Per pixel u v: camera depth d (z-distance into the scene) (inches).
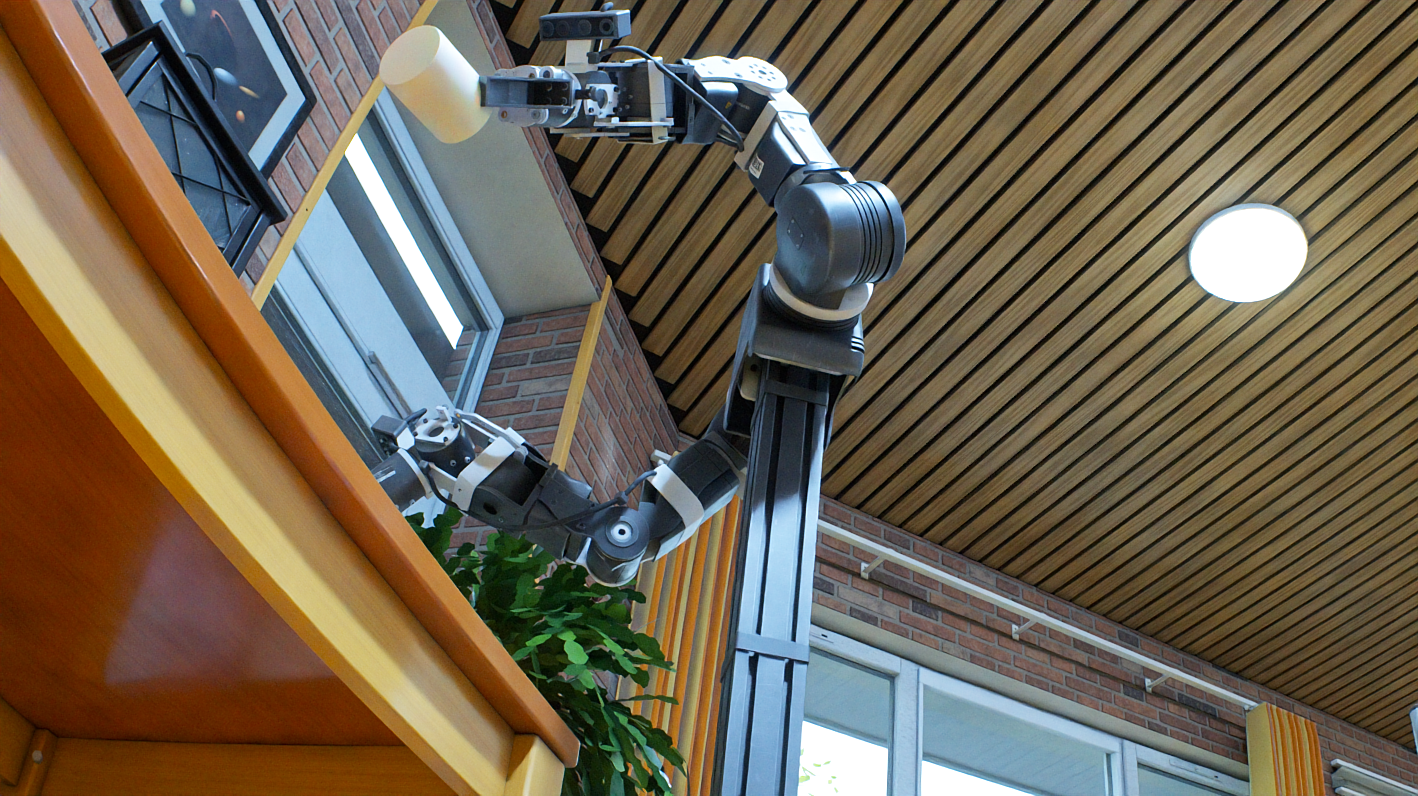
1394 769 217.48
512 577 76.31
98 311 21.81
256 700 39.91
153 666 38.65
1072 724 177.53
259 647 36.78
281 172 74.94
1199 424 153.10
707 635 132.06
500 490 48.27
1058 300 137.82
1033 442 158.00
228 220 34.89
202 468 25.26
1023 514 169.12
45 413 27.72
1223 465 159.20
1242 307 136.90
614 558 48.32
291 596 28.39
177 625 36.11
